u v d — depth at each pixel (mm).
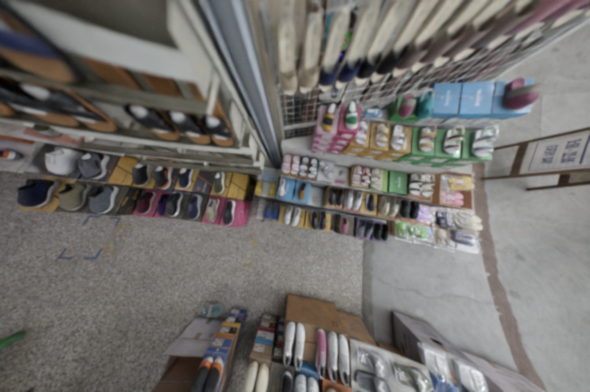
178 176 1647
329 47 542
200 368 1228
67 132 923
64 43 418
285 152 1231
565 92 2254
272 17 667
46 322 1731
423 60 670
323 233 1885
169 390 1406
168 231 1871
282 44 507
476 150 900
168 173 1606
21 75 458
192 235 1863
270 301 1735
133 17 470
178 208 1552
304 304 1602
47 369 1674
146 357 1663
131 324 1708
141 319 1714
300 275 1788
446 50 639
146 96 474
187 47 405
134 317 1718
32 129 1119
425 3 518
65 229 1878
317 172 1233
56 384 1656
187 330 1563
